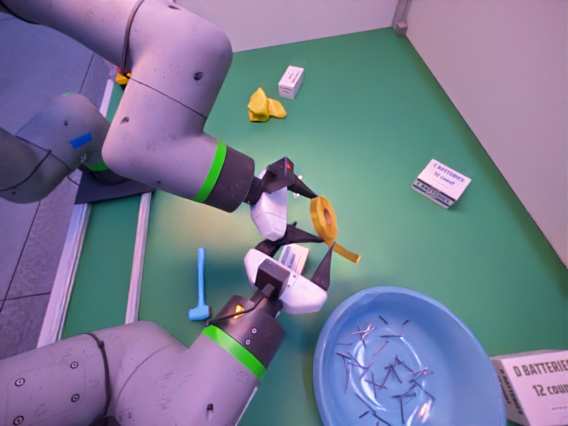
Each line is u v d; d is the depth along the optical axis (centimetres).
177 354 33.5
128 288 68.5
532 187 68.1
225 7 100.1
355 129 88.9
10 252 156.5
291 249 64.5
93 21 29.6
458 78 87.0
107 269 71.4
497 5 69.3
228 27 106.4
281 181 38.5
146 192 79.9
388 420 51.8
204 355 30.9
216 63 32.2
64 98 63.9
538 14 60.0
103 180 80.3
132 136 30.7
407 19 109.3
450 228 69.9
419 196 75.1
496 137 76.3
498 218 70.3
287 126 91.9
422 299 49.8
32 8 31.2
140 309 65.7
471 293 61.9
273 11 103.8
